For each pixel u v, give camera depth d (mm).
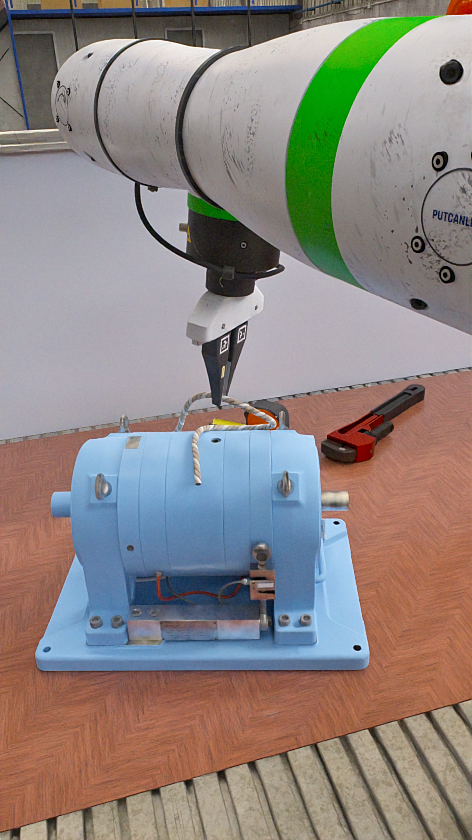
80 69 516
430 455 1232
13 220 1174
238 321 730
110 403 1380
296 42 316
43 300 1250
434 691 765
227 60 375
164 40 492
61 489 1175
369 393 1478
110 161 510
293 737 719
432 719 744
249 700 764
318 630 827
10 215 1169
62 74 542
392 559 974
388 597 905
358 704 754
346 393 1483
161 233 1254
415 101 242
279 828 635
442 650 819
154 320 1326
